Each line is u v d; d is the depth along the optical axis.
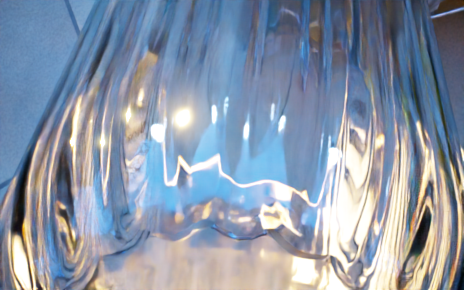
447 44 1.494
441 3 1.517
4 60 1.480
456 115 1.455
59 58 1.482
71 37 1.494
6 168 1.423
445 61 1.484
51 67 1.477
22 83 1.468
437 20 1.507
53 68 1.476
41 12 1.508
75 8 1.510
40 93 1.463
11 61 1.480
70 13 1.507
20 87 1.466
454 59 1.486
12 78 1.470
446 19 1.508
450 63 1.483
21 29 1.498
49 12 1.508
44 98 1.460
